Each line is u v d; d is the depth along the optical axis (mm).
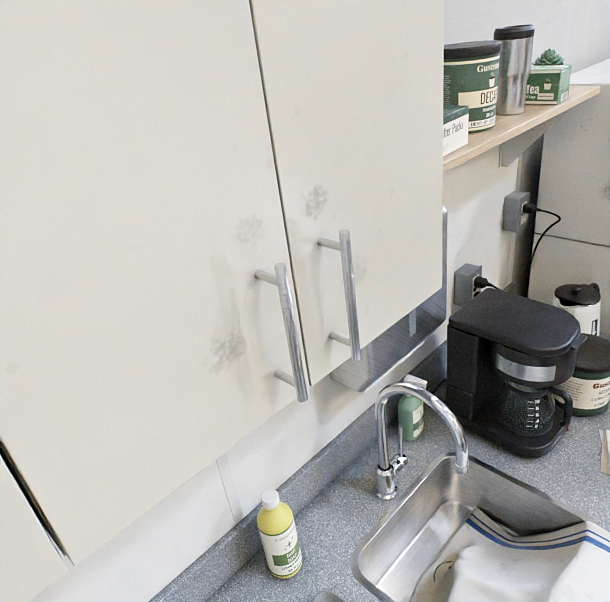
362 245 635
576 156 1480
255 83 456
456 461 962
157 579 929
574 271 1633
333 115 538
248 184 481
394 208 664
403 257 711
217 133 442
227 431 551
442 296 1156
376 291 685
